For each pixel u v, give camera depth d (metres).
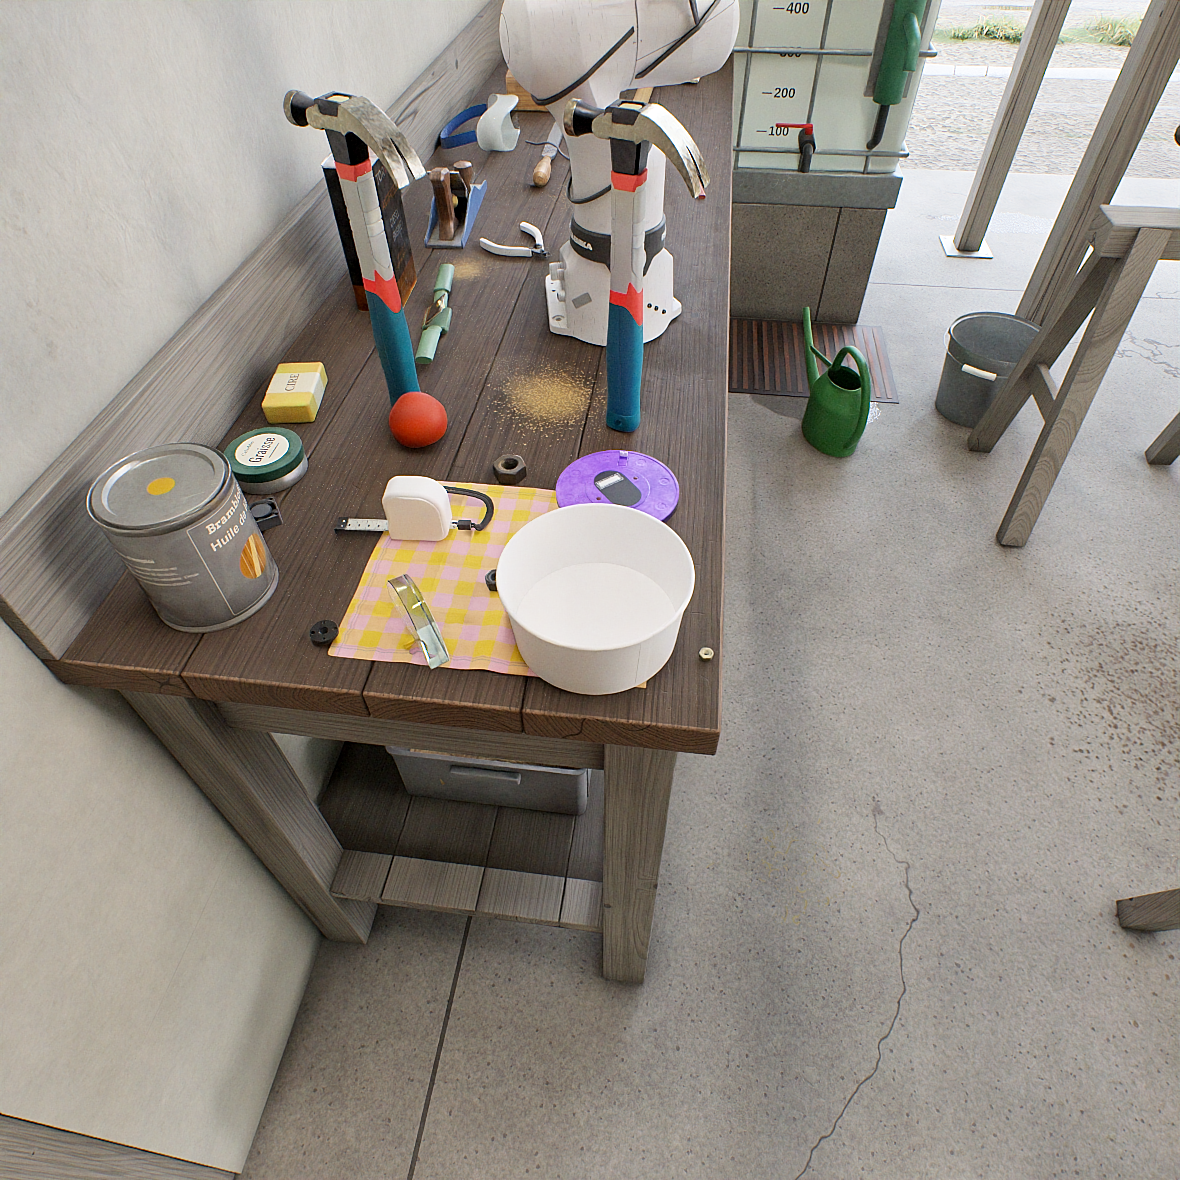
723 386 0.945
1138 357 2.571
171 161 0.783
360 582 0.728
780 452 2.247
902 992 1.280
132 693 0.760
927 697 1.671
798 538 2.006
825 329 2.702
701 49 0.792
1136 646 1.758
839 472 2.184
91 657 0.673
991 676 1.707
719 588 0.721
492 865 1.179
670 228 1.250
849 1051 1.223
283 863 1.076
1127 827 1.469
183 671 0.662
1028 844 1.448
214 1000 1.010
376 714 0.667
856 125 2.291
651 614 0.688
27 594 0.630
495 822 1.232
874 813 1.492
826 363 2.228
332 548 0.761
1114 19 5.447
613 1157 1.134
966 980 1.291
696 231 1.242
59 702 0.700
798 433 2.308
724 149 1.487
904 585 1.892
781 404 2.408
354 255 1.015
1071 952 1.319
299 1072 1.210
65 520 0.663
